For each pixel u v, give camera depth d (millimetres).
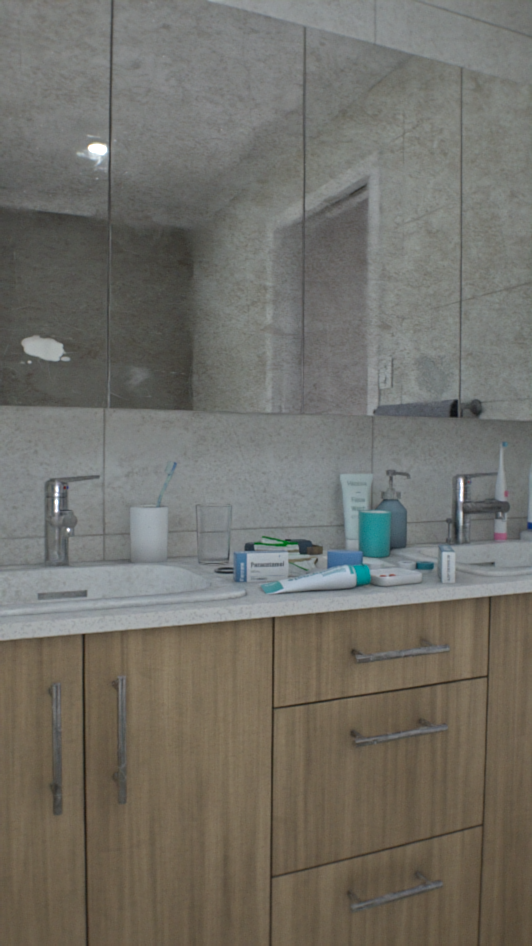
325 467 1641
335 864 1148
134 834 1017
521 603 1280
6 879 950
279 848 1108
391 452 1707
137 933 1023
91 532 1442
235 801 1076
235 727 1073
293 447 1608
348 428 1661
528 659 1291
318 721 1127
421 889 1163
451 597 1197
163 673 1027
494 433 1825
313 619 1118
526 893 1310
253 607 1058
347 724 1148
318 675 1124
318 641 1123
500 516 1580
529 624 1289
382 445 1697
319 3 1600
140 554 1400
